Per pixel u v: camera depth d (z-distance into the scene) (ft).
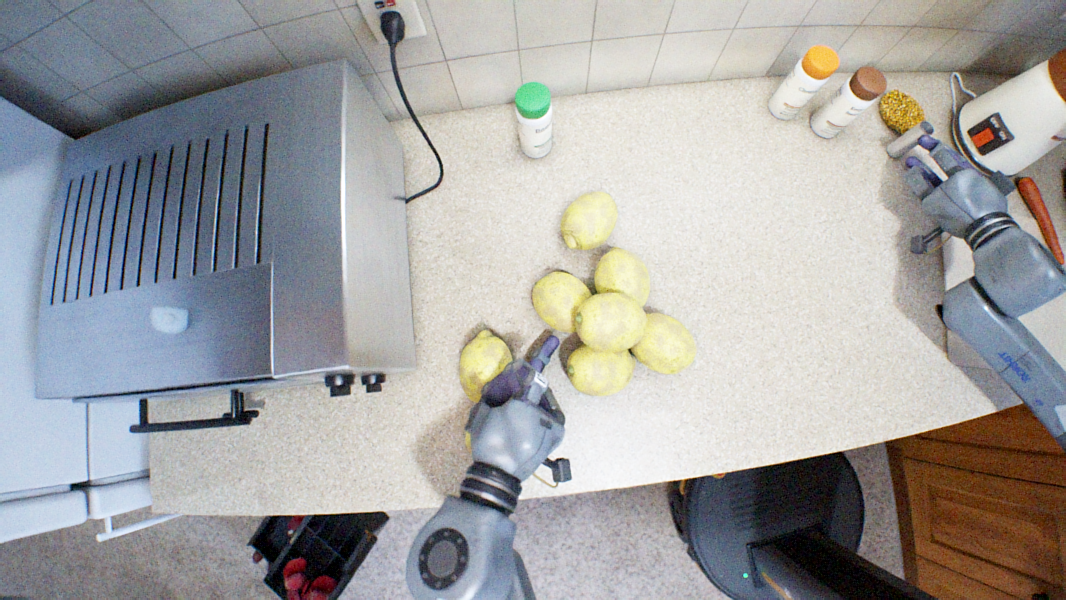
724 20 1.617
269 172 1.271
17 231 1.230
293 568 3.758
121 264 1.229
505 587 1.014
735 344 1.722
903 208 1.822
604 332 1.394
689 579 4.111
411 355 1.661
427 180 1.958
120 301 1.199
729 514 3.477
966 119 1.780
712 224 1.845
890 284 1.745
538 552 4.249
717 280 1.787
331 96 1.323
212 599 4.212
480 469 1.129
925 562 3.440
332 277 1.178
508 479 1.119
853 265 1.773
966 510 3.002
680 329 1.541
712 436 1.645
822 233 1.813
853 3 1.528
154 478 1.693
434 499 1.638
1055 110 1.350
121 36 1.198
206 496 1.670
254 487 1.673
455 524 1.013
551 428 1.184
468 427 1.184
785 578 2.844
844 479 3.481
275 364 1.128
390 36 1.385
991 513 2.738
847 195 1.849
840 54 1.856
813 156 1.900
